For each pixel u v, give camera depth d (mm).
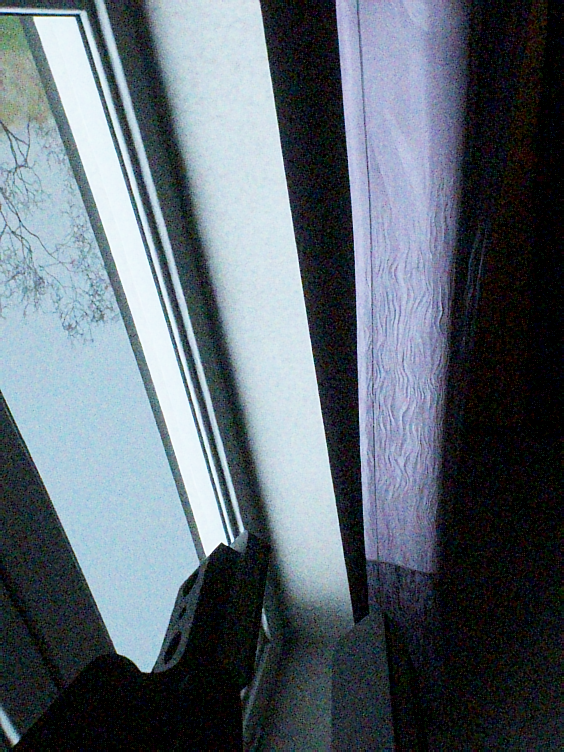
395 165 663
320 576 1096
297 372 881
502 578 1647
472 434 2219
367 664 148
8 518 499
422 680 1130
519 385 1702
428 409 811
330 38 971
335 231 1008
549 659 1438
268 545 145
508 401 1737
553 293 1882
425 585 997
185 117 735
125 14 677
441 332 745
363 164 676
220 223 792
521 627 1516
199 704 105
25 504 517
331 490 982
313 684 1127
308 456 958
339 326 1036
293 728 1066
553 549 1709
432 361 769
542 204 1763
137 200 722
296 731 1060
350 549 1110
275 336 859
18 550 510
